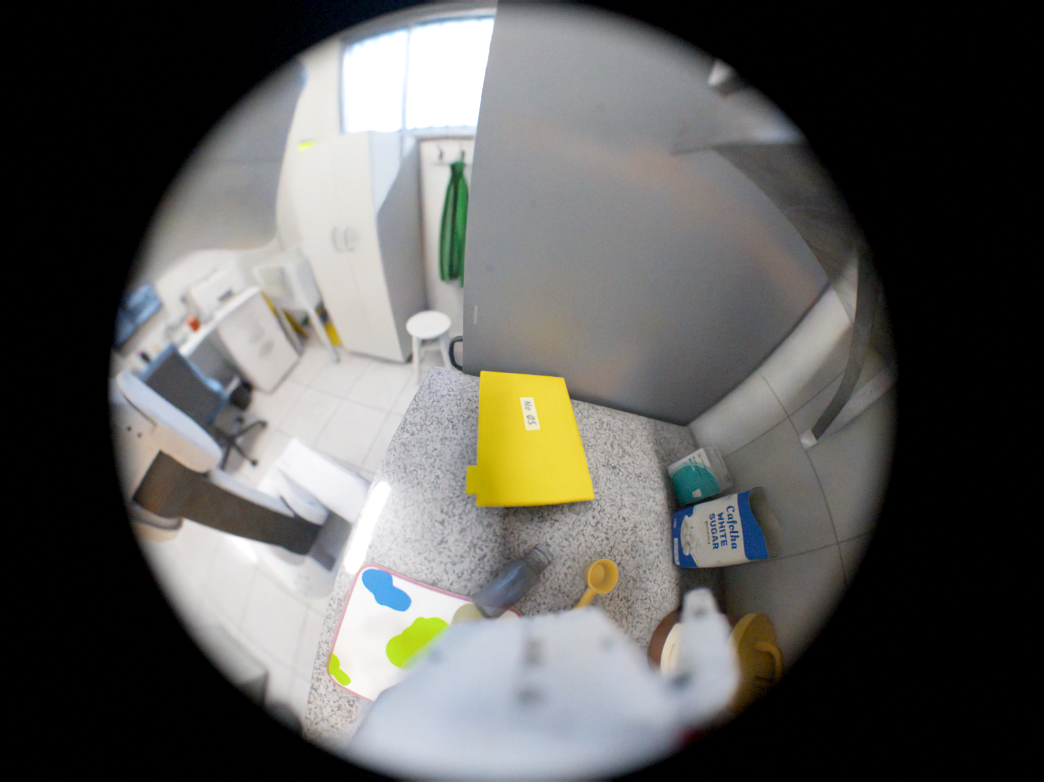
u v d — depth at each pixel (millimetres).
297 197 558
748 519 131
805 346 138
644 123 81
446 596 167
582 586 191
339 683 69
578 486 209
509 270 231
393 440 273
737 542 130
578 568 205
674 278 190
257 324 883
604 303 240
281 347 1145
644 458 318
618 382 339
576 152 121
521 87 78
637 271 199
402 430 285
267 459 861
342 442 1072
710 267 164
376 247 820
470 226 196
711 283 177
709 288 182
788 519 122
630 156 111
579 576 199
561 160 130
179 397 320
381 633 125
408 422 295
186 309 474
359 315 1172
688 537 201
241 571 430
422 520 217
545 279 232
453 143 695
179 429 112
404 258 1071
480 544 212
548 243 199
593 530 237
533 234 194
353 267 908
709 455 238
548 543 222
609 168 126
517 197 166
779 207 51
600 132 101
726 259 148
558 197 160
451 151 721
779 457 168
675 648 102
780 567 101
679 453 335
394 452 263
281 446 941
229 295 669
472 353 348
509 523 232
